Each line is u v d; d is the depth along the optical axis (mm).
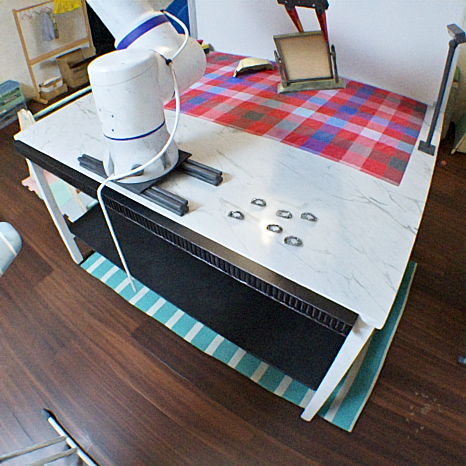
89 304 1521
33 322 1444
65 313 1484
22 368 1268
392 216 733
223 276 1324
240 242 696
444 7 925
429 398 1095
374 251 661
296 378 1014
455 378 1132
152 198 791
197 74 848
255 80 1351
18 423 1082
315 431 1077
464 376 1129
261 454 1031
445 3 914
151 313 1470
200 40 1640
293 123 1056
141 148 756
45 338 1384
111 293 1565
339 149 939
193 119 1102
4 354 1310
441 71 1089
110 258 1413
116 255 1424
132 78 640
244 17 1491
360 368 1231
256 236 706
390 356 1260
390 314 1394
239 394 1206
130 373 1277
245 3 1433
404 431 1019
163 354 1338
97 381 1247
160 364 1306
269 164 892
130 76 635
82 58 3862
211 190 822
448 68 738
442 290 1465
